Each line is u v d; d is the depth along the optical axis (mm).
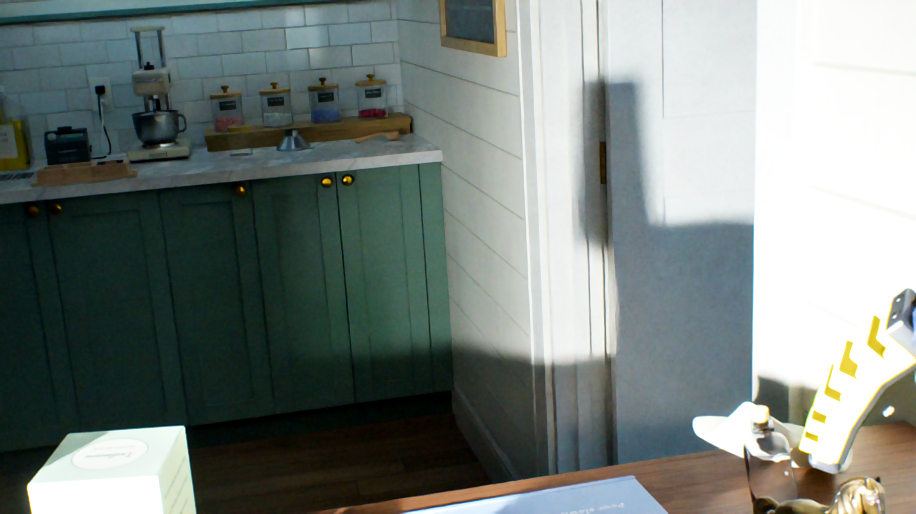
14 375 3268
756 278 1402
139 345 3326
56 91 3651
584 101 2283
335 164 3272
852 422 445
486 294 2971
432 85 3360
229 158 3439
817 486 1012
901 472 1028
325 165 3266
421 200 3392
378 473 3232
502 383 2906
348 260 3390
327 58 3810
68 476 839
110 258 3244
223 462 3379
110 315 3285
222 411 3424
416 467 3256
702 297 2407
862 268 1191
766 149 1338
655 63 2248
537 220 2351
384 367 3510
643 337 2397
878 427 1129
